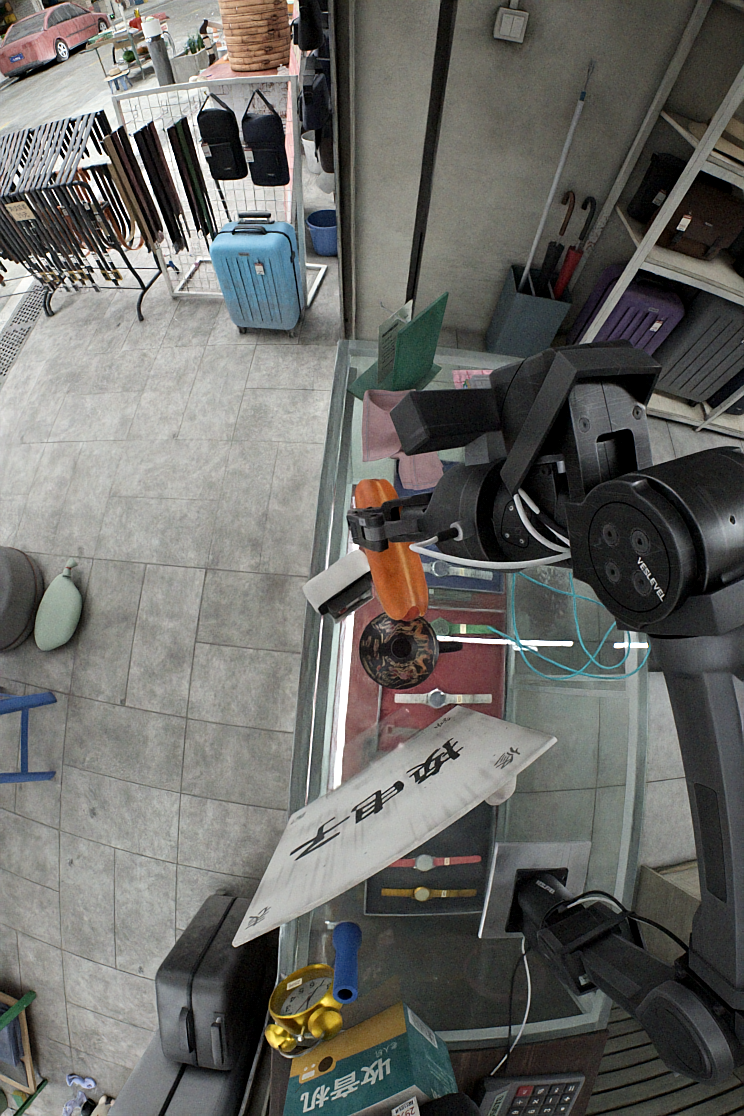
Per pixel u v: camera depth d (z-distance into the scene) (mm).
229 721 1413
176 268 2041
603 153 932
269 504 1646
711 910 112
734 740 106
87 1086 863
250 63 1862
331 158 1190
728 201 771
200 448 1721
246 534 1611
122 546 1596
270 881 287
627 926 282
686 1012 105
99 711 1408
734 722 106
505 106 861
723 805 108
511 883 443
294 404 1782
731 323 1160
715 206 794
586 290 1532
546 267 1344
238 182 2415
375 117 871
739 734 105
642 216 1017
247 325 1827
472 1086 346
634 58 609
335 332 1909
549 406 156
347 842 289
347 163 1007
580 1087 323
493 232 1349
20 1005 917
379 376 621
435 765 348
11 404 1831
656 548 114
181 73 3246
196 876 1242
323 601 472
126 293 2047
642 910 1130
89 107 3485
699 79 592
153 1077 581
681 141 798
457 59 741
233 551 1591
